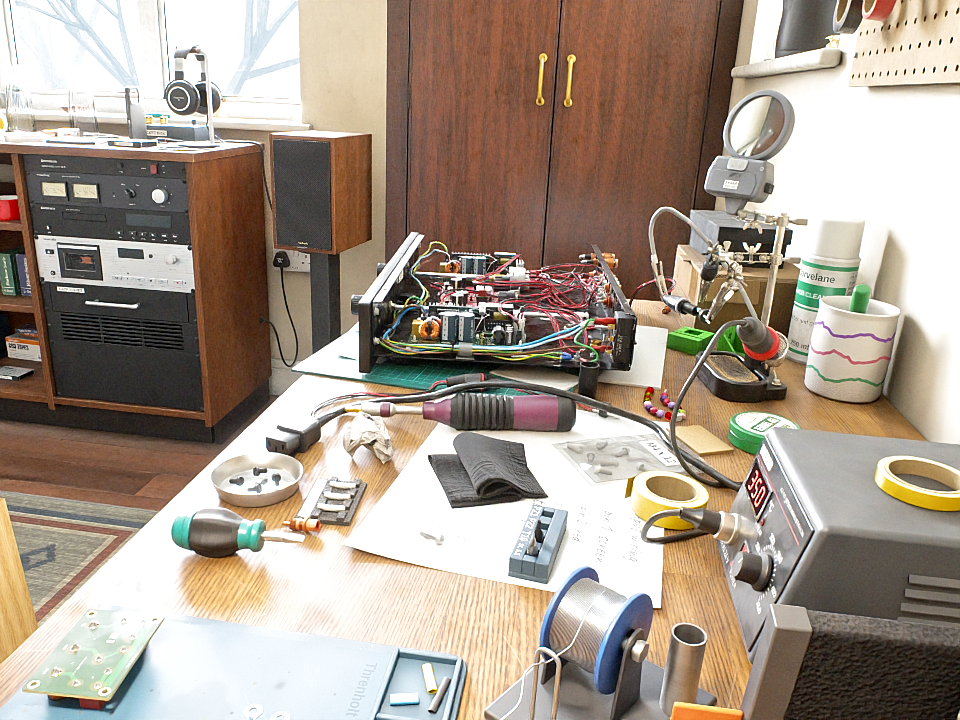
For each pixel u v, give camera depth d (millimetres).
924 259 777
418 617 452
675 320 1090
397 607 460
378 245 2475
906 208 832
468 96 2081
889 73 853
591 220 2139
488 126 2099
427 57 2064
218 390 2254
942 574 377
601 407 698
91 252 2120
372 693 389
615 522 563
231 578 480
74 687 365
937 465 430
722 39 1940
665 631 449
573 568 506
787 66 1278
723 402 799
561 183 2119
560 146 2087
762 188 777
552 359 832
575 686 394
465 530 544
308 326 2605
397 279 948
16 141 2087
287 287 2570
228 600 459
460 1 2006
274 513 555
